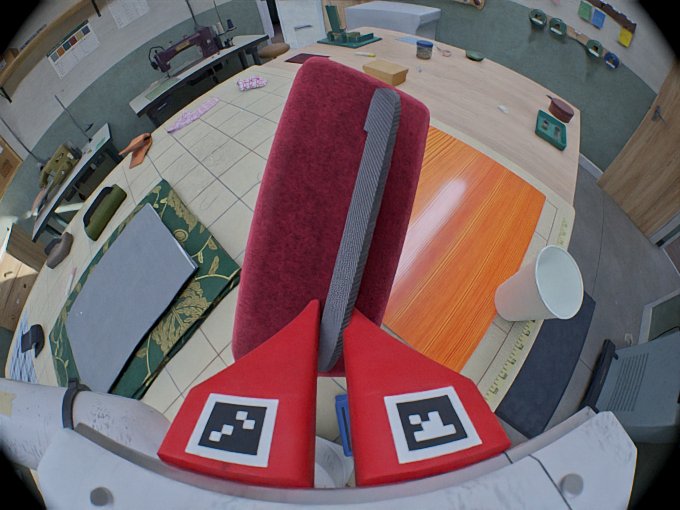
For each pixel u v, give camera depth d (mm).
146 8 847
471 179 409
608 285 1032
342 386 289
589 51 701
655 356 409
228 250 395
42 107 651
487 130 505
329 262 111
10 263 679
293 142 98
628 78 578
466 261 342
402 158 114
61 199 921
